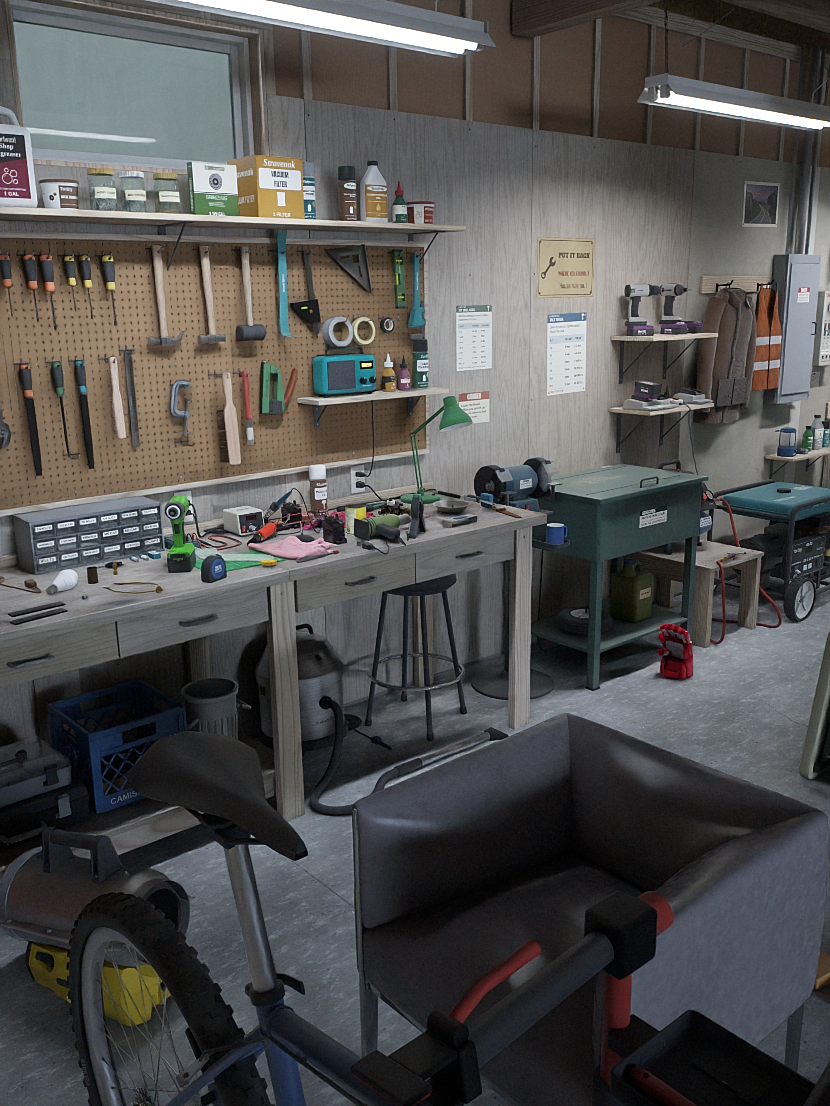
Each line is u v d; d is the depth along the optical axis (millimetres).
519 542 3864
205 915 2874
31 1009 2504
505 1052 1799
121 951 2307
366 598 4269
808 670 4637
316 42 3632
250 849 3214
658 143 4956
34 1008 2507
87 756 3036
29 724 3403
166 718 3170
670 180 5042
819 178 5924
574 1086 1683
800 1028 2096
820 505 5442
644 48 4760
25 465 3203
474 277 4317
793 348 5904
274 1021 1068
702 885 1728
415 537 3501
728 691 4411
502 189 4325
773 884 1840
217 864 3132
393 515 3581
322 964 2653
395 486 4254
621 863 2165
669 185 5045
